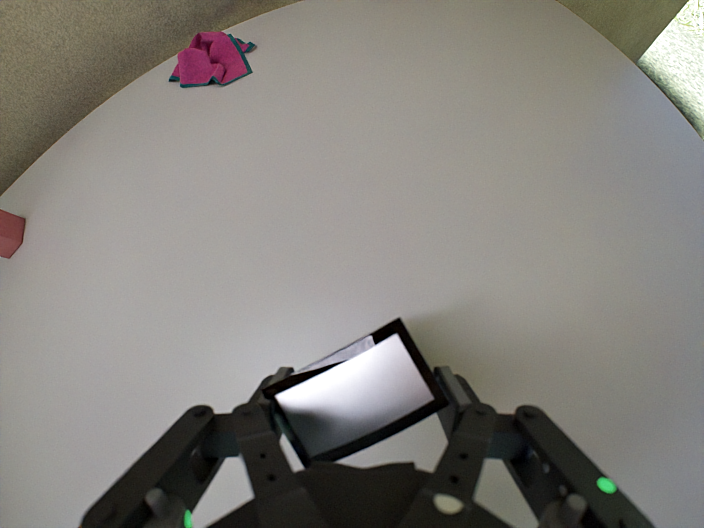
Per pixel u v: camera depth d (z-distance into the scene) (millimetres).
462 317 215
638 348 175
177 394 224
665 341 170
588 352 186
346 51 334
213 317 242
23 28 262
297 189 270
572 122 257
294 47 355
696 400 143
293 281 243
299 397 96
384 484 55
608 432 159
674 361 161
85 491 194
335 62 328
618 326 186
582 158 241
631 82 269
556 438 58
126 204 307
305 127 294
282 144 291
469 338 209
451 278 226
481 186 246
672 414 146
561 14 337
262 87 331
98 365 243
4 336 286
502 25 329
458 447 60
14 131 408
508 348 201
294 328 230
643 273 194
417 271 231
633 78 271
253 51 370
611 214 218
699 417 137
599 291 200
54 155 416
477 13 346
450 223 240
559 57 295
